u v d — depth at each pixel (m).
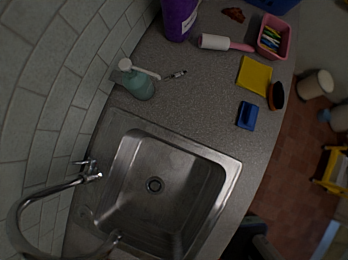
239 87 0.470
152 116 0.470
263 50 0.431
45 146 0.274
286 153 1.352
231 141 0.462
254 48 0.458
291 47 0.475
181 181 0.627
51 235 0.362
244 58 0.467
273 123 0.463
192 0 0.321
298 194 1.328
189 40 0.480
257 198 1.337
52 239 0.370
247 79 0.465
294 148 1.353
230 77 0.472
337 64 0.899
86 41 0.266
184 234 0.561
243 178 0.456
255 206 1.333
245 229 1.072
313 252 1.278
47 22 0.159
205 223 0.449
